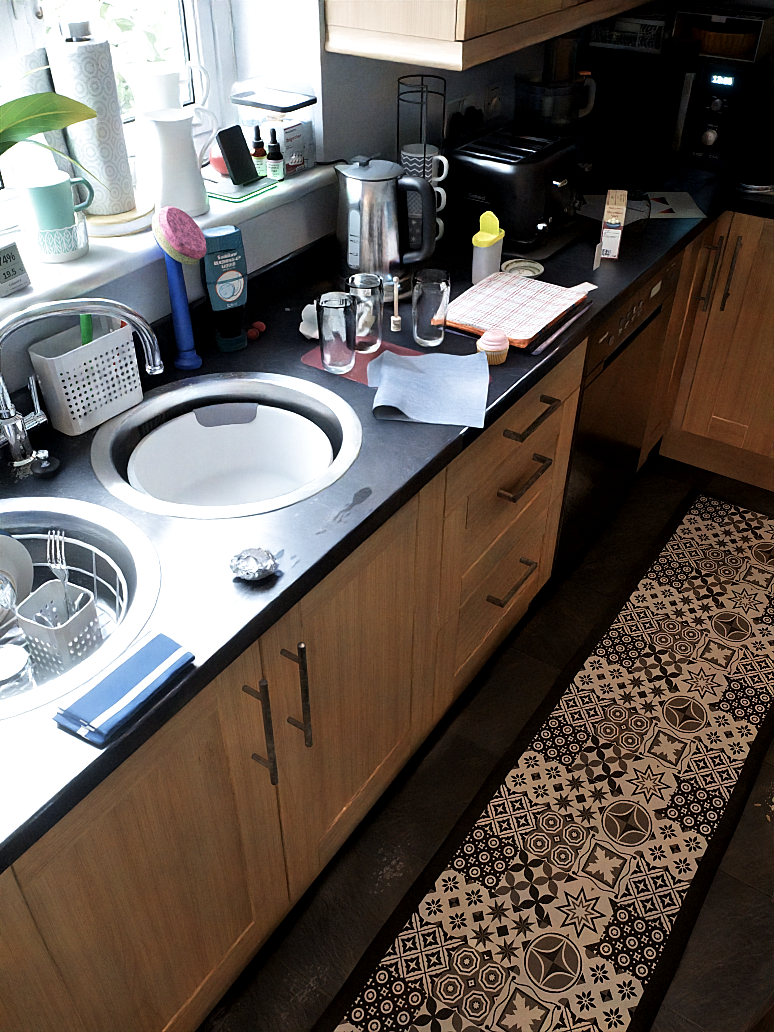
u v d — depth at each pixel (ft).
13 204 5.296
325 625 4.578
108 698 3.439
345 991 5.530
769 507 9.439
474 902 5.986
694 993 5.539
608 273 6.748
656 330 7.805
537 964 5.664
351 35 5.804
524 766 6.844
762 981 5.598
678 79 8.468
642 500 9.524
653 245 7.192
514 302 6.109
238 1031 5.353
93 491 4.549
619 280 6.647
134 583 4.273
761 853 6.289
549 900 6.000
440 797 6.634
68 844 3.398
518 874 6.146
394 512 4.604
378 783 6.005
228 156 5.836
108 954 3.940
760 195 8.154
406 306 6.278
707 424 9.488
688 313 8.650
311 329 5.964
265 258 6.200
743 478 9.760
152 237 5.276
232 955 5.006
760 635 7.951
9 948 3.320
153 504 4.458
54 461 4.681
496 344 5.531
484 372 5.515
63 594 4.140
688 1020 5.415
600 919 5.896
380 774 5.977
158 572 4.056
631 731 7.111
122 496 4.505
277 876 5.144
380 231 6.171
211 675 3.697
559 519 7.446
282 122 6.114
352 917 5.909
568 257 6.988
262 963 5.670
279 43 6.068
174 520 4.366
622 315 6.823
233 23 6.190
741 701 7.357
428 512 5.129
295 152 6.131
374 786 5.961
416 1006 5.462
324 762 5.173
